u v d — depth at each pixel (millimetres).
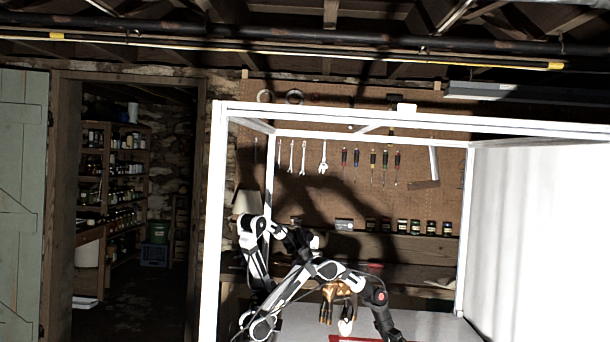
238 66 3411
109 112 5940
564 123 1035
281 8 2679
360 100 3299
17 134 3230
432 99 3204
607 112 3174
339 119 1046
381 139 2318
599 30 2349
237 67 3412
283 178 3255
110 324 4363
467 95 2646
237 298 2734
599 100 2639
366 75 3388
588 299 1308
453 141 2303
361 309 2332
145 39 2191
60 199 3445
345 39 1867
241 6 2470
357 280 1725
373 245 3259
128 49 3260
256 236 1814
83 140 5803
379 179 3315
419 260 3254
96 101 6119
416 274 2957
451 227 3235
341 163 3239
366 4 2513
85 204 5564
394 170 3231
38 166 3271
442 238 3139
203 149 3341
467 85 2681
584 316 1320
